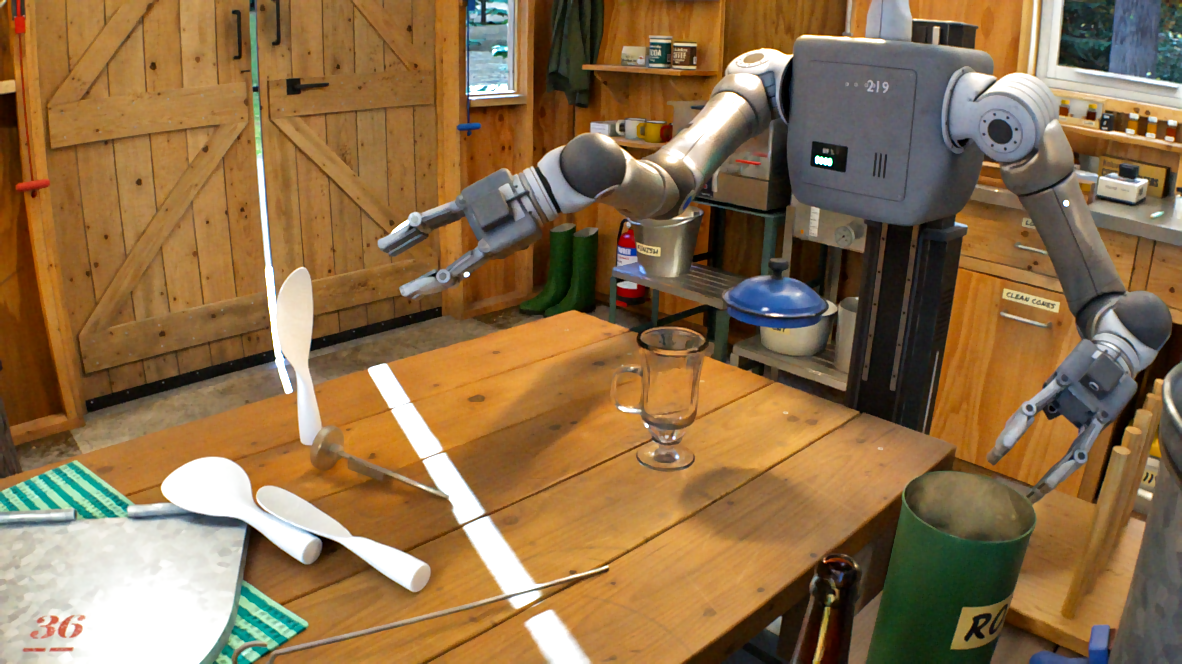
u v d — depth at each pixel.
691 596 0.705
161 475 0.856
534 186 0.880
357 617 0.661
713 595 0.706
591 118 3.653
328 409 1.034
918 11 2.589
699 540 0.786
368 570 0.724
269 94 2.801
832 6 2.812
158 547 0.705
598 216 3.768
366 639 0.636
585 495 0.861
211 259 2.833
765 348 2.578
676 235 2.737
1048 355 1.919
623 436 0.989
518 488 0.870
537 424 1.014
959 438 2.149
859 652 0.675
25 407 2.439
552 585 0.708
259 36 2.724
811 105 1.246
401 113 3.235
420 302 3.559
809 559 0.757
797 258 3.190
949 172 1.144
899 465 0.928
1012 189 1.085
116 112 2.423
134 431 2.522
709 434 0.998
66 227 2.419
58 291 2.367
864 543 0.831
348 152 3.116
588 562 0.750
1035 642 0.673
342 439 0.901
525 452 0.946
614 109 3.542
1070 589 0.669
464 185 3.436
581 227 3.865
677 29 3.198
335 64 2.969
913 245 1.368
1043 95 1.025
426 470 0.899
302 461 0.905
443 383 1.122
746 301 0.902
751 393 1.121
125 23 2.354
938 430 2.191
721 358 2.651
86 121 2.358
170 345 2.781
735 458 0.942
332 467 0.896
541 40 3.612
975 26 1.258
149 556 0.691
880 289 1.440
